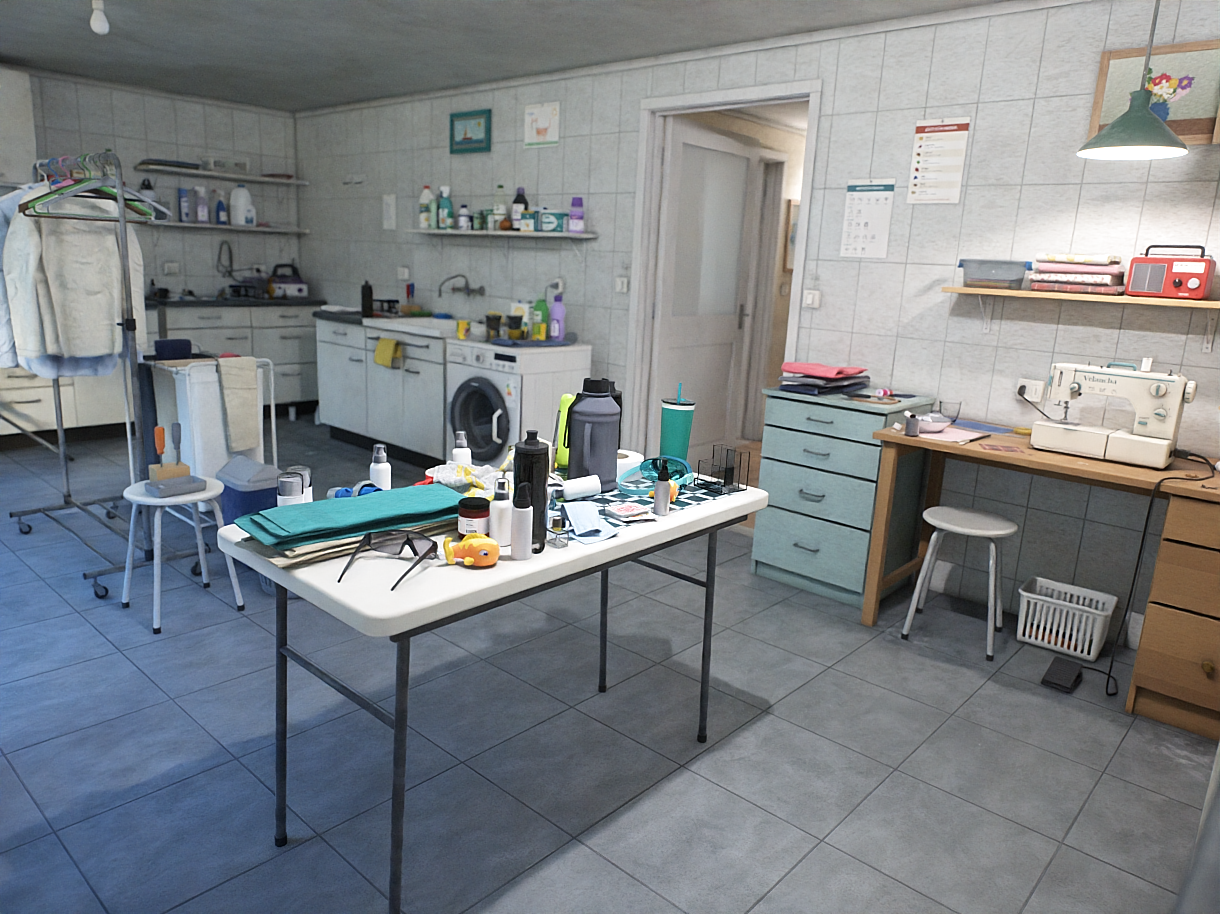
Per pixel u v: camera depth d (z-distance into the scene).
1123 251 2.966
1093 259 2.869
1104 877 1.911
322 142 6.311
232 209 6.177
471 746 2.299
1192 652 2.491
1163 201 2.868
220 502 3.669
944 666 2.904
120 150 5.690
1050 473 3.162
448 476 1.952
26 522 3.897
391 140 5.735
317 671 1.695
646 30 3.713
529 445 1.681
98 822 1.931
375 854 1.872
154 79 5.425
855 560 3.322
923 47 3.324
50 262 3.237
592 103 4.501
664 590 3.456
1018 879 1.891
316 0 3.500
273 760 2.194
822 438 3.346
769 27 3.575
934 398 3.465
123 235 2.945
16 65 5.179
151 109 5.781
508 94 4.917
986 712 2.610
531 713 2.479
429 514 1.739
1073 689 2.784
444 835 1.943
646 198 4.357
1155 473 2.587
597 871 1.853
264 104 6.198
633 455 2.289
